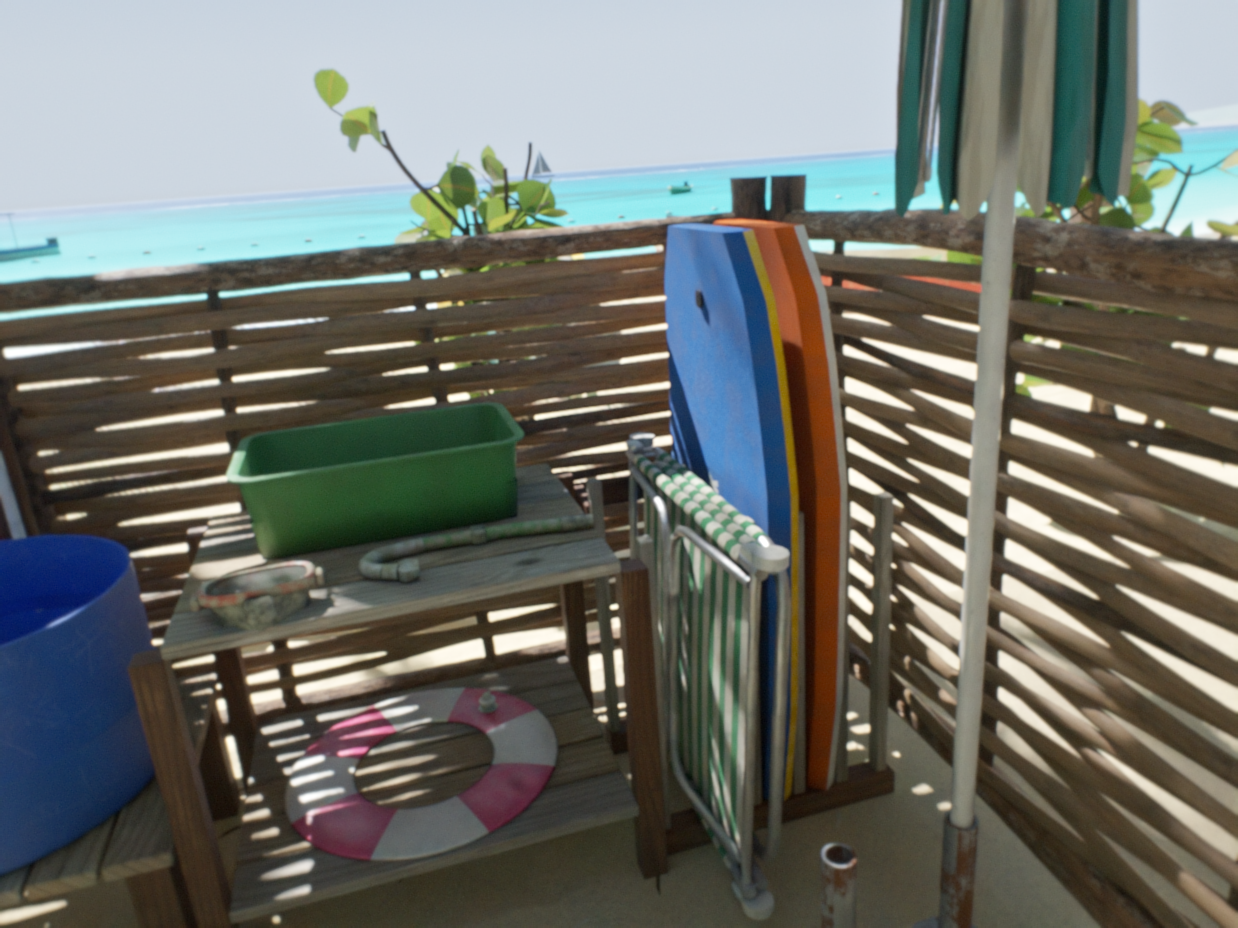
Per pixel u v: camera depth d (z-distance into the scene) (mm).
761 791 1672
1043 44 873
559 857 1656
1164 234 1033
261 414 1784
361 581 1384
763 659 1588
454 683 1948
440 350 1848
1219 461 1040
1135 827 1226
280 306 1748
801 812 1700
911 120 975
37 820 1282
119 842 1330
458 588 1337
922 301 1525
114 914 1593
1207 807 1086
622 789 1579
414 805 1576
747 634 1392
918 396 1566
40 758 1270
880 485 1749
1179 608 1121
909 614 1714
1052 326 1220
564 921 1512
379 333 1834
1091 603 1245
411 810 1555
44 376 1676
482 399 1905
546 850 1675
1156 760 1164
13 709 1234
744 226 1555
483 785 1603
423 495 1522
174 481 1801
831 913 1271
